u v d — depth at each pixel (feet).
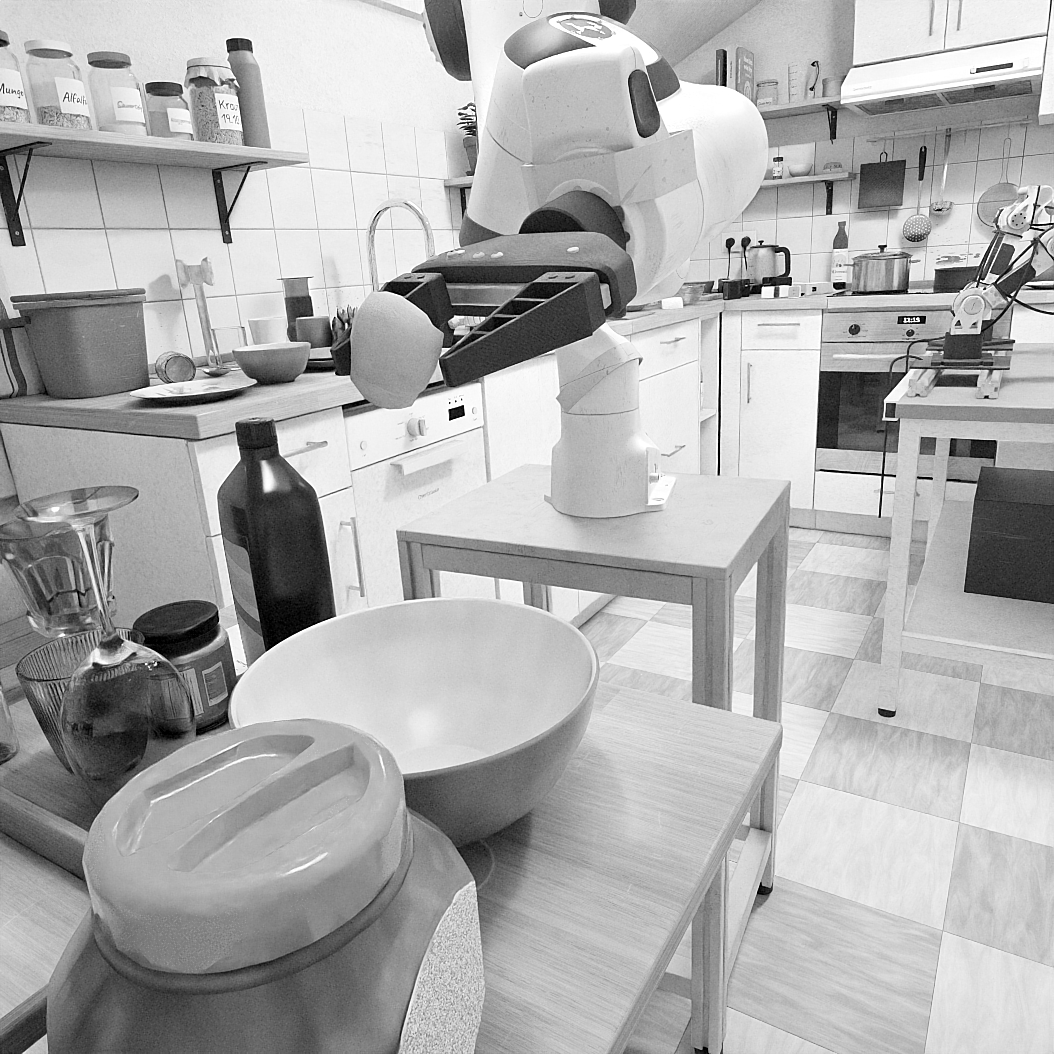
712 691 3.157
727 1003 4.041
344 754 1.098
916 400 5.726
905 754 5.909
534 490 4.150
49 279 5.164
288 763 1.064
